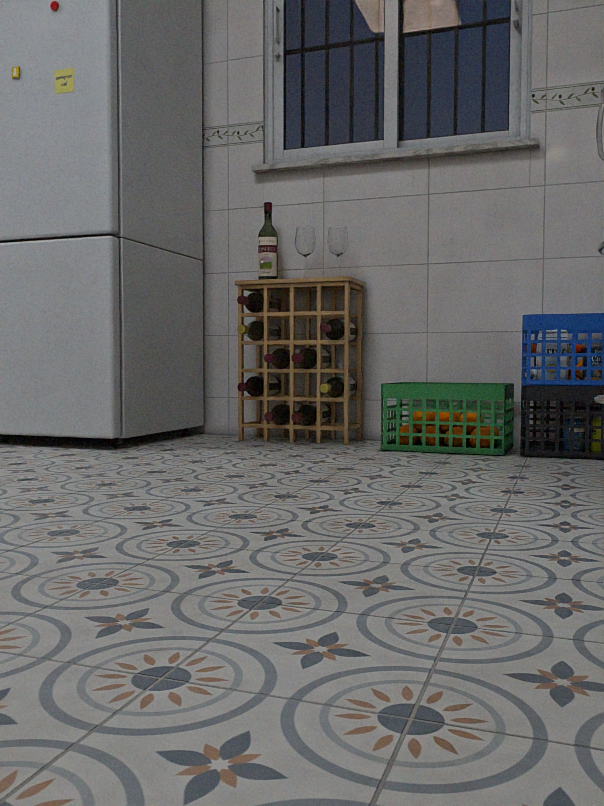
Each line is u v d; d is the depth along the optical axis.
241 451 2.413
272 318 2.869
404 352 2.746
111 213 2.380
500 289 2.621
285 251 2.884
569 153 2.523
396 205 2.730
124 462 2.135
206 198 2.986
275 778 0.502
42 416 2.499
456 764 0.520
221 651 0.725
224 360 2.993
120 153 2.425
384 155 2.688
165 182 2.690
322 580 0.965
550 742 0.552
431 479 1.827
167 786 0.492
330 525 1.298
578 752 0.537
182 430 3.073
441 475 1.894
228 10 2.916
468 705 0.611
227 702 0.615
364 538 1.200
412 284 2.724
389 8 2.724
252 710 0.601
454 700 0.620
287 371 2.677
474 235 2.642
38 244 2.472
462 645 0.742
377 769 0.514
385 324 2.765
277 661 0.701
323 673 0.674
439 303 2.694
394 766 0.517
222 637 0.762
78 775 0.505
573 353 2.220
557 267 2.554
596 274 2.513
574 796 0.482
